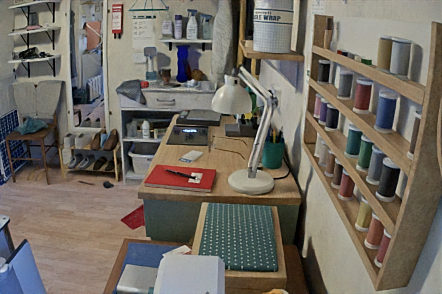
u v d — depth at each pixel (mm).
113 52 2932
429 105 330
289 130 1406
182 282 534
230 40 2434
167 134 1548
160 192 1052
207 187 1070
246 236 834
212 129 1640
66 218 2397
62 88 3007
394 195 472
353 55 622
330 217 825
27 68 2955
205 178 1128
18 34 2641
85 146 2975
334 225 789
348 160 589
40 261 1895
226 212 936
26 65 2944
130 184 2978
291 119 1373
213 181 1136
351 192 635
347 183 628
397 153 402
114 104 3094
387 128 483
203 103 2708
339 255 733
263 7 1135
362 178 535
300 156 1192
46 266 1863
